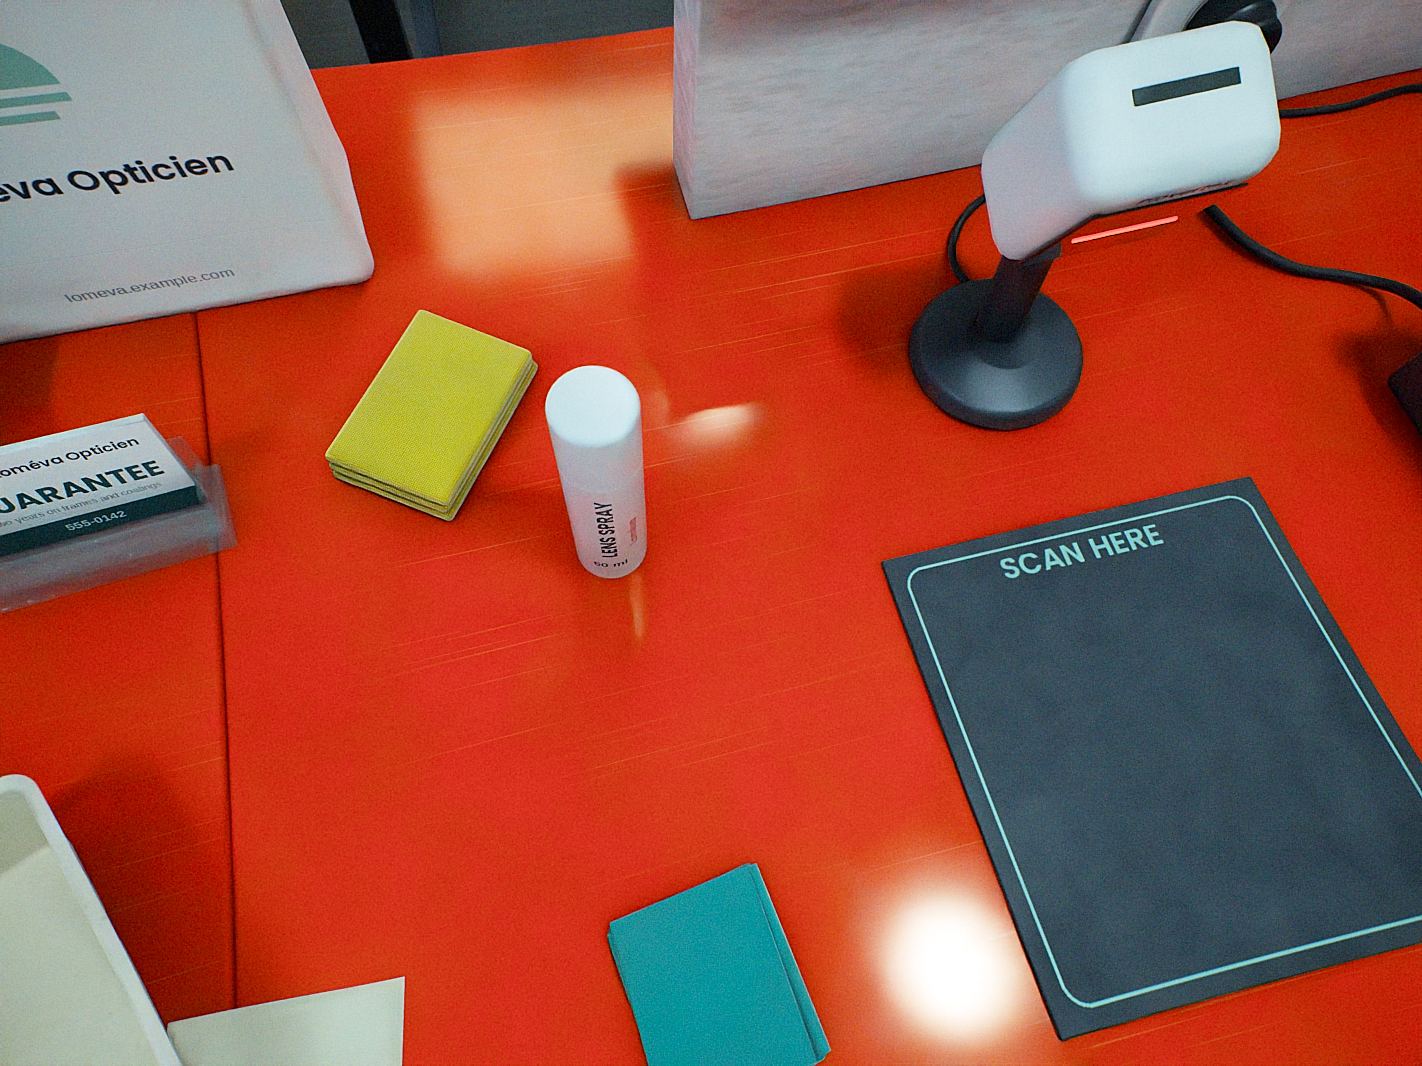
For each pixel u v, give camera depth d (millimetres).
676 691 434
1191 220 564
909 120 524
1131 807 422
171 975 380
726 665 440
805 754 426
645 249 536
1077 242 393
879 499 480
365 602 443
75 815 402
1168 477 494
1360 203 573
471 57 585
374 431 456
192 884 393
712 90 469
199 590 442
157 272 473
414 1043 374
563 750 420
